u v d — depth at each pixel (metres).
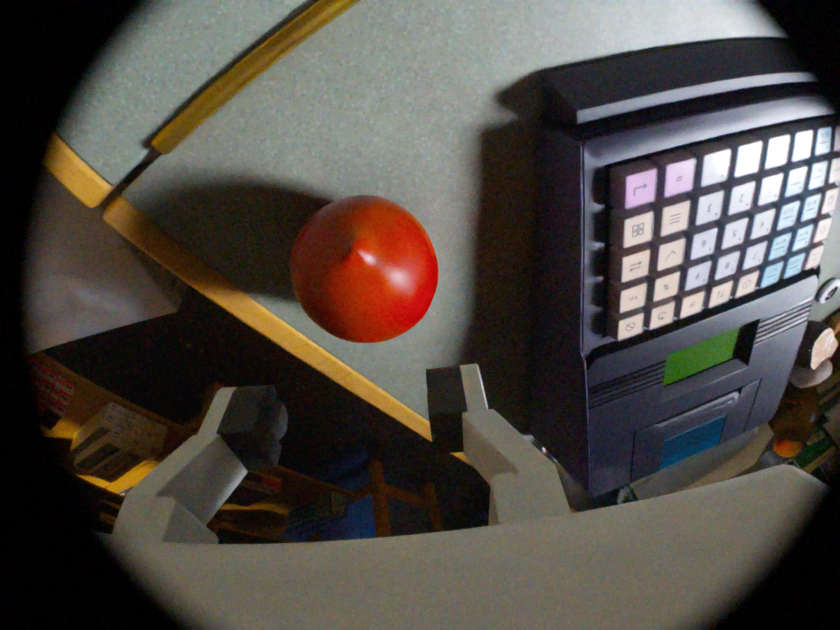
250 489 1.648
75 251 0.289
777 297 0.213
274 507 1.960
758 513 0.055
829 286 0.319
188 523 0.072
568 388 0.236
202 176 0.140
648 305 0.188
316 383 1.642
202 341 1.337
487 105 0.149
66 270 0.297
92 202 0.133
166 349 1.320
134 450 1.150
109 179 0.129
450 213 0.178
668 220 0.157
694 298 0.189
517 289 0.224
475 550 0.056
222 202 0.149
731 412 0.265
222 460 0.087
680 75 0.140
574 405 0.239
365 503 2.664
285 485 1.810
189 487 0.079
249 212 0.154
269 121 0.133
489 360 0.265
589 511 0.061
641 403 0.233
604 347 0.209
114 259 0.306
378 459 2.243
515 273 0.214
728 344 0.236
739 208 0.162
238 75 0.117
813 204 0.171
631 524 0.057
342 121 0.140
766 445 0.736
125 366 1.322
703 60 0.142
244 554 0.056
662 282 0.177
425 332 0.230
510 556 0.054
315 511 1.923
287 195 0.154
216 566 0.053
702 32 0.144
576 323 0.196
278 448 0.099
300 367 1.551
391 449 2.196
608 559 0.053
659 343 0.210
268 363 1.492
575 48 0.141
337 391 1.714
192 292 1.193
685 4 0.135
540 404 0.293
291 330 0.204
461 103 0.146
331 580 0.052
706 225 0.168
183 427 1.356
